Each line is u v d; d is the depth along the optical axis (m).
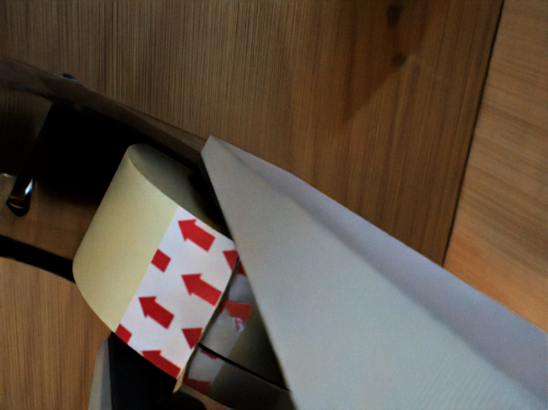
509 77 0.177
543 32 0.166
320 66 0.152
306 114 0.155
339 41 0.152
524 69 0.172
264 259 0.058
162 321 0.090
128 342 0.092
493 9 0.171
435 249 0.198
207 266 0.088
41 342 0.145
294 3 0.142
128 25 0.127
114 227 0.097
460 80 0.175
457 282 0.060
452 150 0.185
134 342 0.091
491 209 0.188
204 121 0.143
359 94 0.161
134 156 0.104
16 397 0.147
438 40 0.166
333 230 0.051
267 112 0.150
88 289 0.098
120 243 0.095
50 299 0.142
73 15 0.121
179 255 0.089
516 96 0.176
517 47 0.173
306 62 0.150
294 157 0.158
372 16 0.153
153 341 0.090
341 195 0.171
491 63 0.181
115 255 0.095
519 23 0.172
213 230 0.088
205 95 0.140
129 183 0.098
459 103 0.179
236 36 0.138
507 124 0.179
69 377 0.152
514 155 0.179
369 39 0.156
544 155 0.171
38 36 0.119
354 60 0.156
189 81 0.137
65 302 0.144
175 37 0.132
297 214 0.055
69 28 0.121
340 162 0.166
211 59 0.138
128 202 0.096
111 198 0.101
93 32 0.124
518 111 0.176
